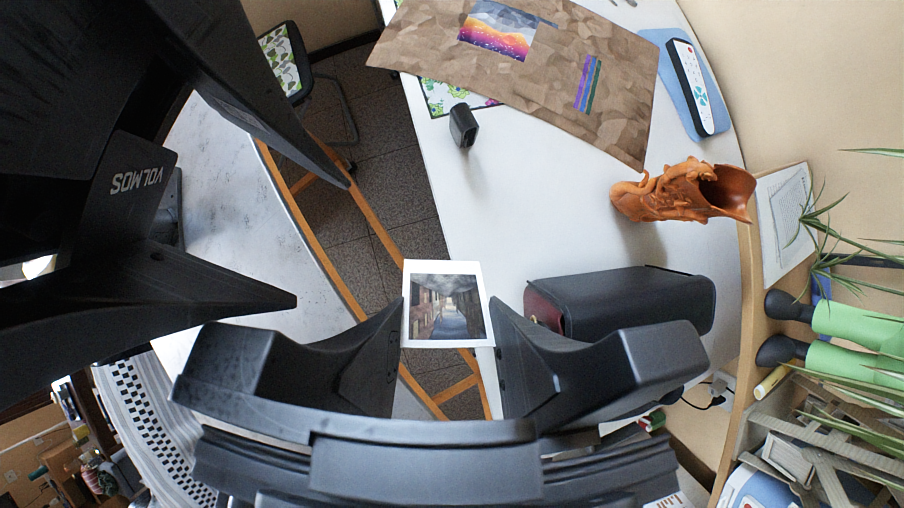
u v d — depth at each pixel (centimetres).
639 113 32.3
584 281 28.3
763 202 20.1
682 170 18.0
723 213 16.8
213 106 7.3
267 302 9.2
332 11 78.5
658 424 60.6
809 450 12.1
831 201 17.9
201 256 31.2
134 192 5.8
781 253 20.1
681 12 31.0
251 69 5.0
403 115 106.9
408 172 108.1
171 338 32.0
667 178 20.3
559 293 25.4
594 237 33.7
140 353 62.2
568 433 6.7
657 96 32.3
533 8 31.6
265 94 5.8
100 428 82.0
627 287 23.4
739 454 21.6
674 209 22.9
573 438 6.5
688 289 20.4
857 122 11.8
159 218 26.7
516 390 9.3
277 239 31.0
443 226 33.9
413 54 32.4
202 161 30.5
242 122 7.8
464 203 33.6
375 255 109.8
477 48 32.2
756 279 21.0
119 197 5.0
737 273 33.6
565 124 32.8
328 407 5.5
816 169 19.3
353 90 106.4
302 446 32.5
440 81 32.6
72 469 91.4
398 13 32.0
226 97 5.4
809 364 15.4
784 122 22.4
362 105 106.8
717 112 31.7
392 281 110.3
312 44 93.4
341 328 31.4
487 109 33.0
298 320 31.4
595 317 20.3
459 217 33.7
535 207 33.6
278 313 31.4
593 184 33.3
